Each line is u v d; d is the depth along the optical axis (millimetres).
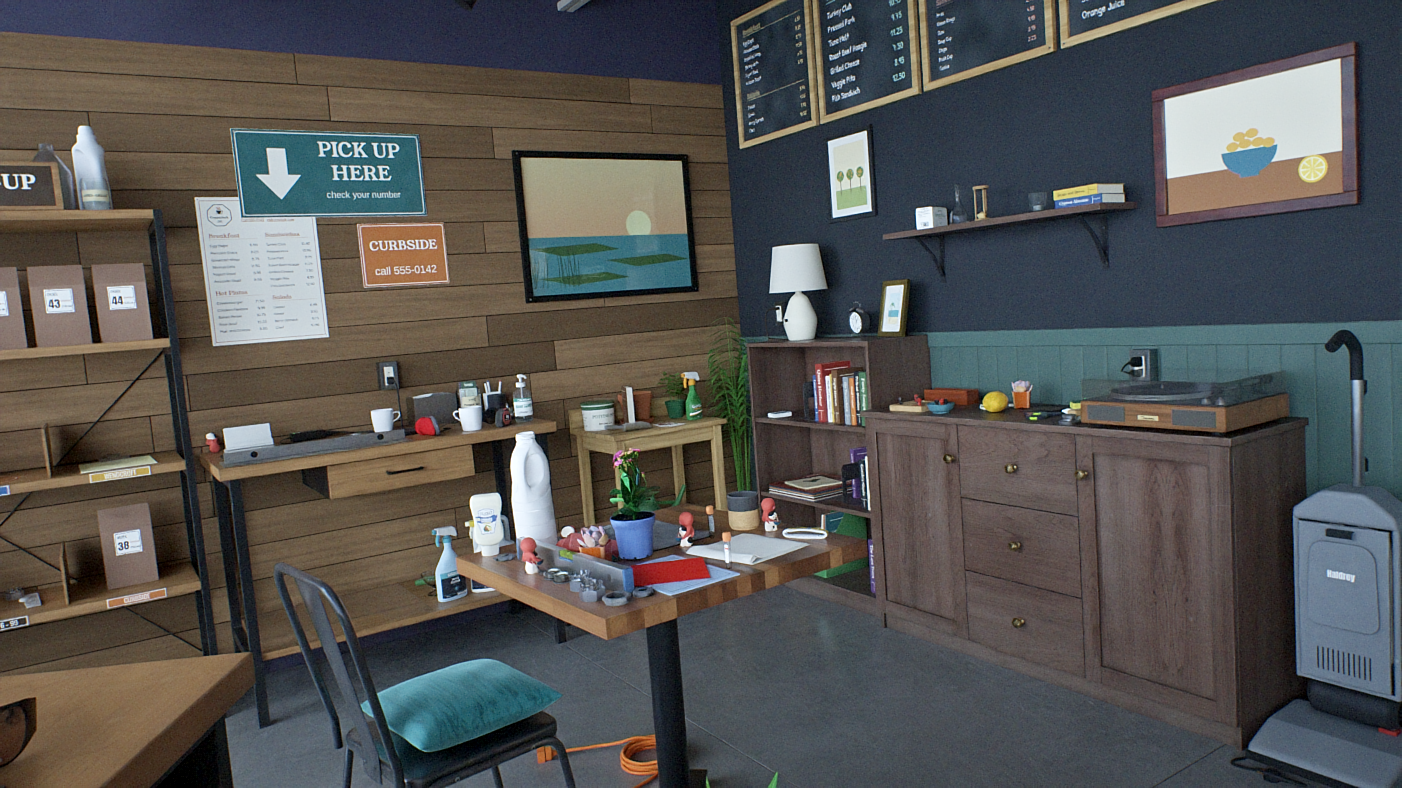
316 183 3767
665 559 2109
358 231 3863
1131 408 2672
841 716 2943
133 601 3141
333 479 3290
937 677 3180
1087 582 2864
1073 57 3153
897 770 2586
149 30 3442
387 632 3979
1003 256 3483
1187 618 2616
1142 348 3066
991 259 3530
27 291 3268
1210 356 2883
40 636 3319
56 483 3018
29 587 3298
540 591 1945
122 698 1064
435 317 4050
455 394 3978
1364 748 2332
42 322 3097
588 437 4323
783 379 4419
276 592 3737
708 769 2674
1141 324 3059
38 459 3300
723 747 2799
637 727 2979
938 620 3405
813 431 4492
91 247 3365
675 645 2221
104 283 3198
